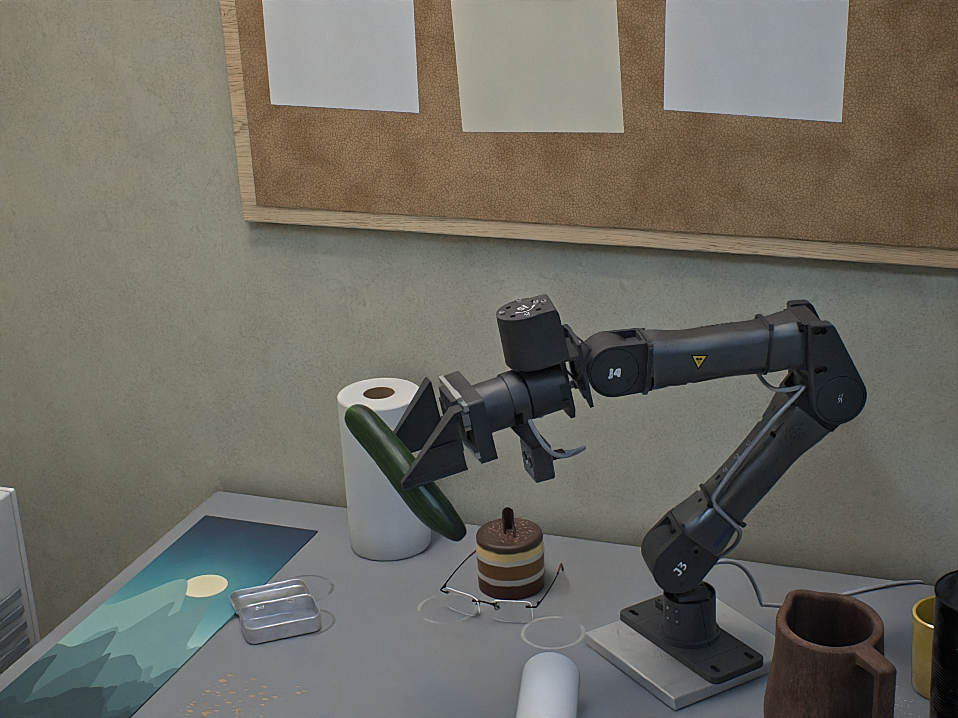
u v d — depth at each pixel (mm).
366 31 2126
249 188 2276
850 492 2130
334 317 2319
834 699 1694
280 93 2203
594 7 2005
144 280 2415
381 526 2245
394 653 2046
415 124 2148
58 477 2611
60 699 1986
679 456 2201
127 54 2289
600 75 2033
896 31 1887
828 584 2145
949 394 2036
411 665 2019
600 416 2222
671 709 1903
